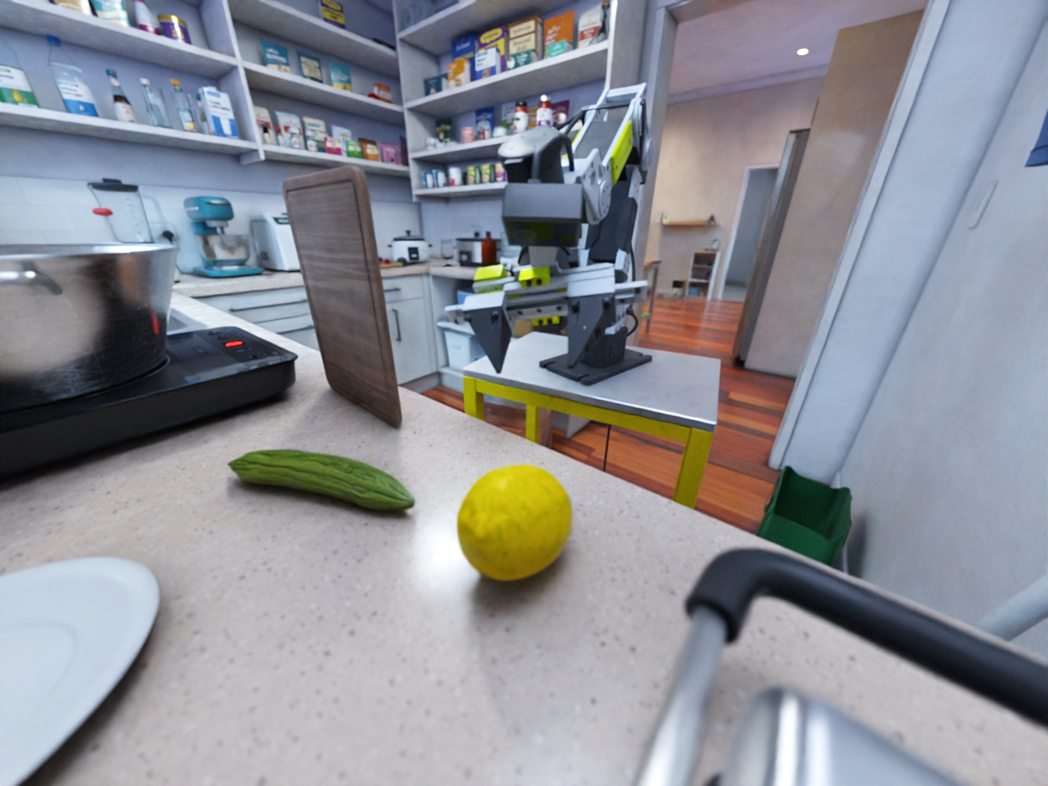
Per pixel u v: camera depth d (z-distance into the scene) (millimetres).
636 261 1977
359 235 355
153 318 418
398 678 197
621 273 603
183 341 558
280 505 318
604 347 655
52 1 1337
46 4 1215
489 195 2407
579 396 592
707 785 134
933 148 1229
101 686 178
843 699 190
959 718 183
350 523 299
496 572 213
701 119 5676
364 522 301
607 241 613
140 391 389
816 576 149
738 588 143
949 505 746
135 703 186
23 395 341
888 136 1272
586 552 275
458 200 2585
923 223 1295
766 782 87
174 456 384
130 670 199
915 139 1247
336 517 306
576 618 228
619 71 1537
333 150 2047
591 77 1752
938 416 915
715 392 599
